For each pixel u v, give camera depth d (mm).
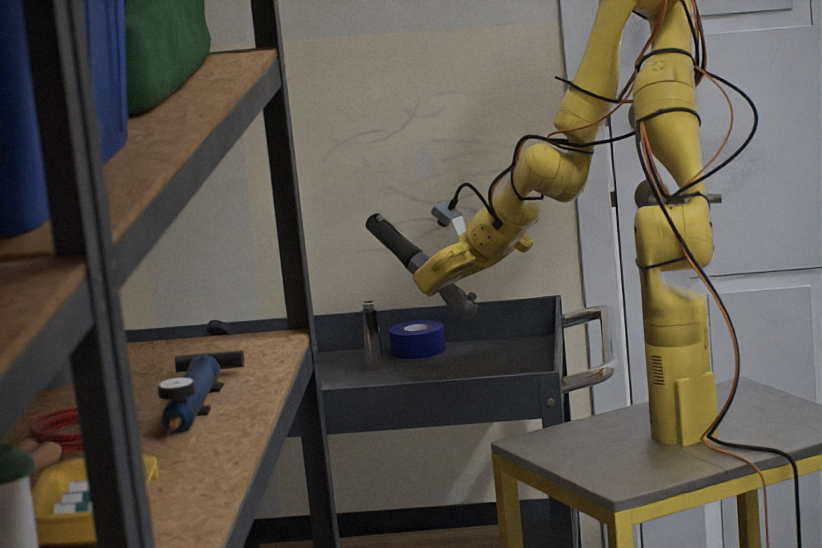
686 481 2942
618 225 3840
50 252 1885
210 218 3856
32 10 1805
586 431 3192
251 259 3870
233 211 3850
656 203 3730
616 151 3777
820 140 3745
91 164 1858
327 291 3875
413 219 3831
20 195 1949
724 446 3063
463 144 3791
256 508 2548
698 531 3938
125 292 3903
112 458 1899
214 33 3774
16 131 1930
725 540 3940
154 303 3903
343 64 3771
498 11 3728
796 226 3786
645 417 3226
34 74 1819
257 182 3835
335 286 3871
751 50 3716
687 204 3045
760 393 3279
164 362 3029
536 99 3762
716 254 3809
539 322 3691
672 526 3939
